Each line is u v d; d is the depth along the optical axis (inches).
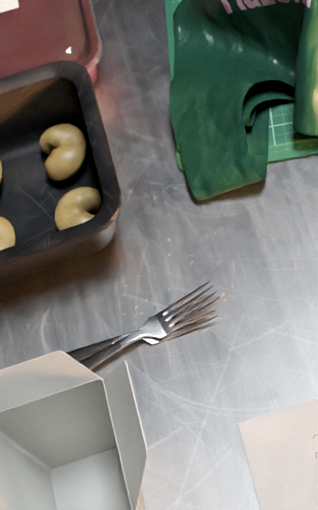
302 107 30.63
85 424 26.63
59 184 32.36
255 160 31.76
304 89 30.42
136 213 31.62
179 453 27.88
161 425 28.32
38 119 32.54
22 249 28.44
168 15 35.00
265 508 26.86
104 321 30.02
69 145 31.81
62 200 30.92
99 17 35.53
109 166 29.39
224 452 27.74
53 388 24.91
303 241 30.47
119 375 23.52
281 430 27.80
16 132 32.72
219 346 29.21
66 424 26.35
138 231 31.31
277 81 32.88
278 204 31.16
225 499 27.14
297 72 30.48
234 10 32.74
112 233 30.53
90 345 29.36
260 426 27.92
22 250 28.42
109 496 27.51
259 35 33.00
